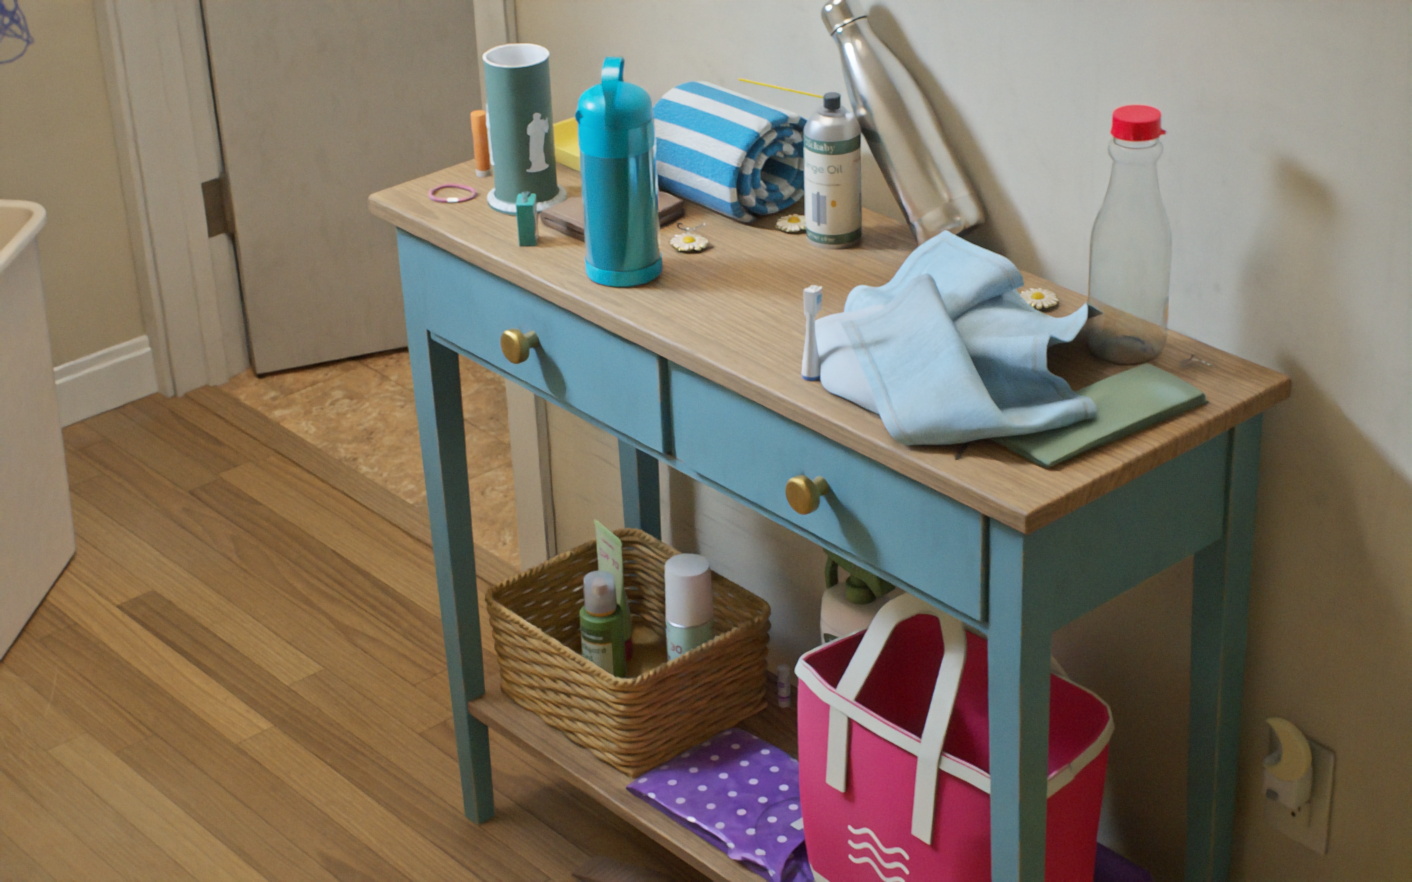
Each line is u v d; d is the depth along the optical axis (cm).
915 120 241.9
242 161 382.7
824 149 242.4
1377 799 233.6
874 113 242.5
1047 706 217.3
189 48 375.9
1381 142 208.0
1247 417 218.6
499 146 254.8
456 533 279.9
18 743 317.2
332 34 378.7
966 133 243.9
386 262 397.8
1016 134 238.9
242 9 372.5
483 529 357.8
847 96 254.8
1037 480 207.2
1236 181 220.8
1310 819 240.1
